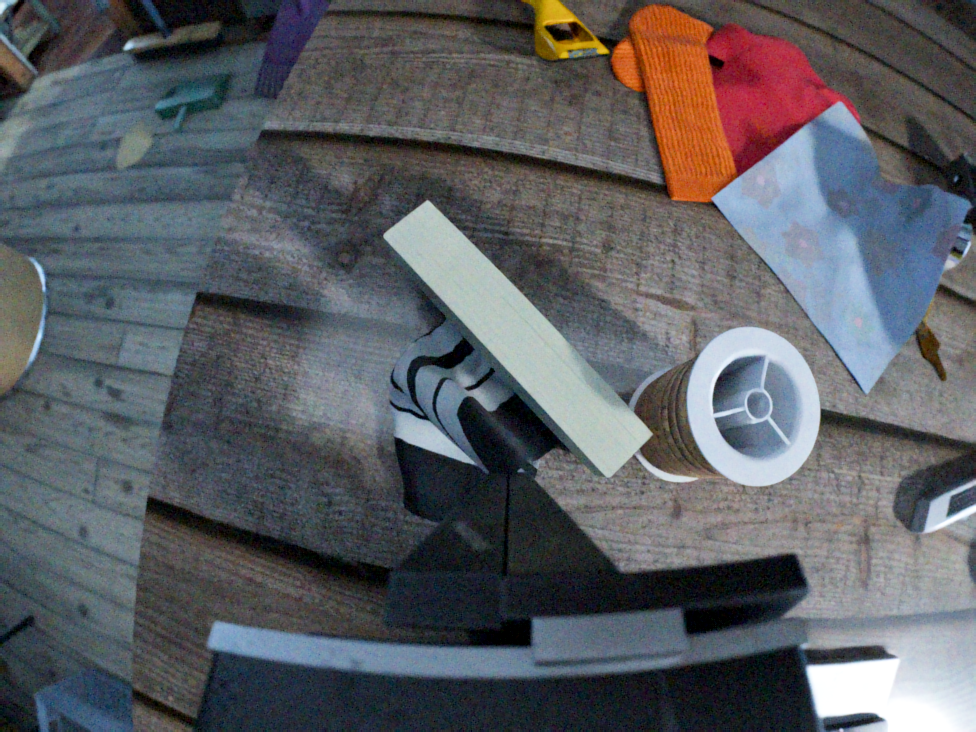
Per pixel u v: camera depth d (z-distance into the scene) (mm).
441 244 242
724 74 344
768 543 284
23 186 1330
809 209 330
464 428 204
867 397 303
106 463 1143
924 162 351
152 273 1251
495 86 346
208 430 293
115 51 1460
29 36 1396
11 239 1288
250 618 271
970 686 253
